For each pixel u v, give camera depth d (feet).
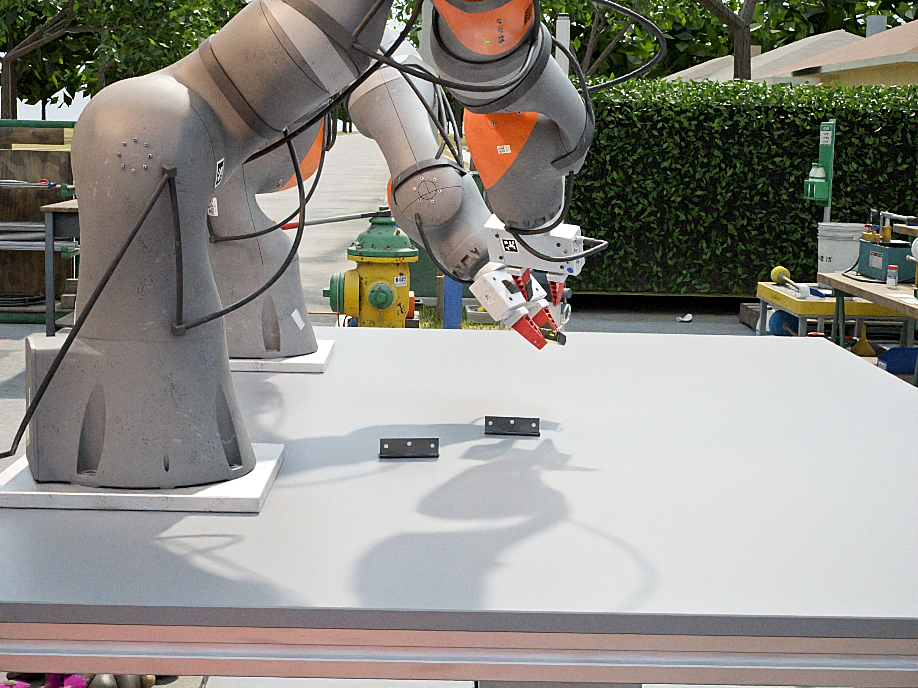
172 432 5.517
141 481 5.461
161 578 4.609
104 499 5.392
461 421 7.216
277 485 5.840
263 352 8.596
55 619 4.363
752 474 6.231
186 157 5.396
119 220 5.366
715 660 4.482
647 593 4.578
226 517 5.345
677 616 4.391
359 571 4.734
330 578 4.652
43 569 4.670
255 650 4.456
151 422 5.499
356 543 5.052
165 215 5.383
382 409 7.474
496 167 6.642
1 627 4.397
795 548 5.121
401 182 7.303
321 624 4.377
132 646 4.448
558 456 6.488
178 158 5.371
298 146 8.586
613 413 7.518
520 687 8.486
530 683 8.483
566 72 16.253
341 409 7.447
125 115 5.359
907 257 23.674
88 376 5.547
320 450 6.491
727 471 6.276
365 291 20.423
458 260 7.422
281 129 5.765
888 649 4.449
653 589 4.620
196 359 5.595
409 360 9.079
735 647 4.441
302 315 8.828
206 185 5.501
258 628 4.410
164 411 5.517
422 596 4.496
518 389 8.151
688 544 5.139
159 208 5.368
